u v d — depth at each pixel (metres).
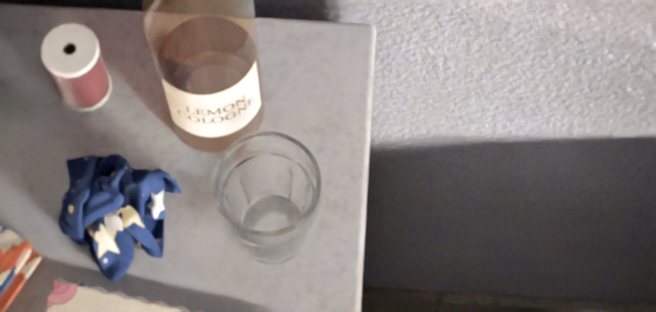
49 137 0.887
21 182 0.877
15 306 0.850
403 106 1.090
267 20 0.915
